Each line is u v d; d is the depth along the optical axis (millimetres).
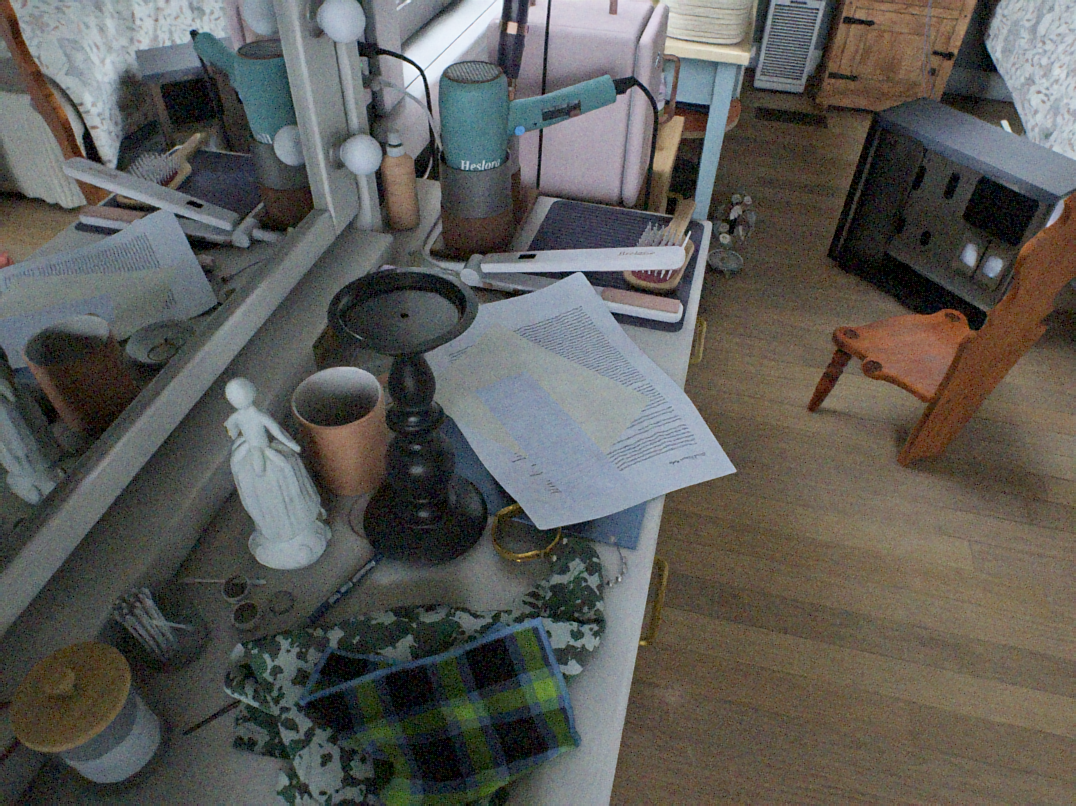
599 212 1082
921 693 1353
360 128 871
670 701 1338
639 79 1011
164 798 507
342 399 712
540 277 936
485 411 780
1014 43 2712
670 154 1314
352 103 844
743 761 1263
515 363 836
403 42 1298
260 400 728
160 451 678
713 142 1784
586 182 1136
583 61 1013
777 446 1795
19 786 497
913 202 2074
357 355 847
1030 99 2451
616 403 793
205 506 658
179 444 684
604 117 1059
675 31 1645
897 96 3149
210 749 532
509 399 792
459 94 847
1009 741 1290
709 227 1064
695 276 973
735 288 2262
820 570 1543
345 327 507
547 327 882
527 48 1020
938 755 1272
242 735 533
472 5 1451
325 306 838
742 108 3243
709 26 1617
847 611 1475
